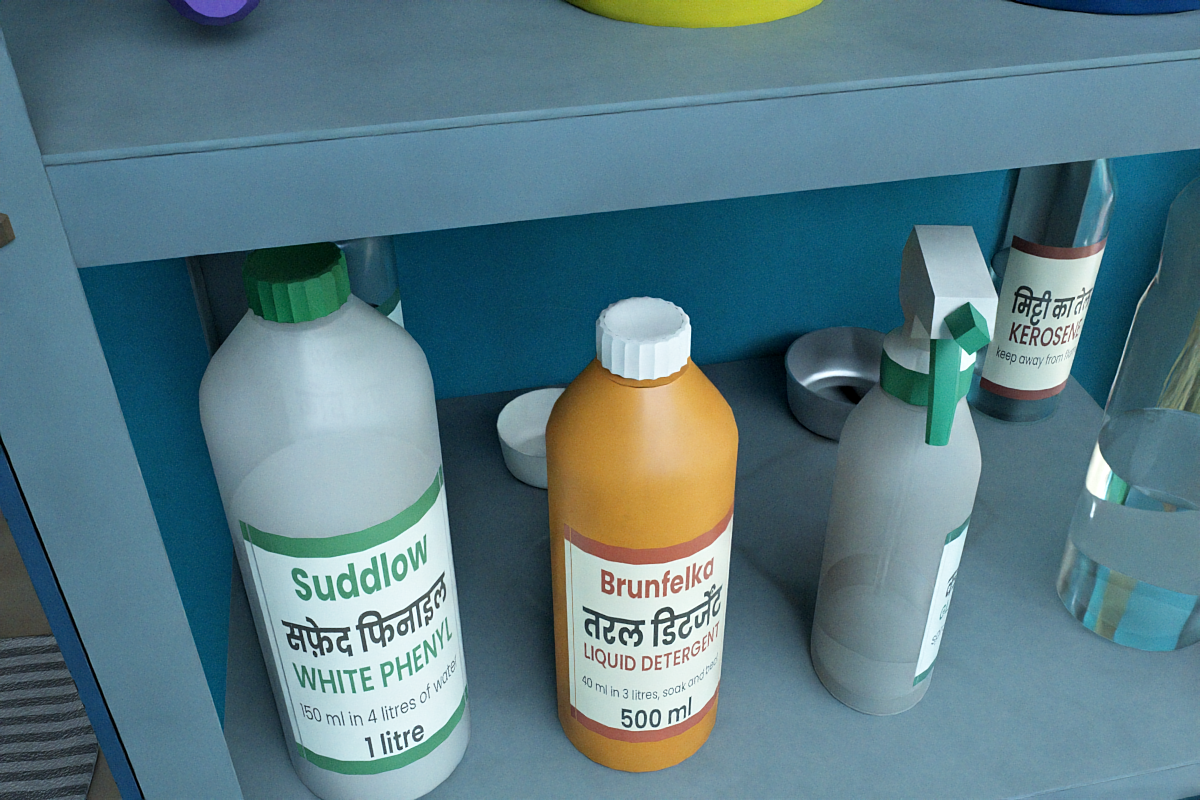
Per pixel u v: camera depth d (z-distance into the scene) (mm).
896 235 773
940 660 590
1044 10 344
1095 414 749
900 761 543
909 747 549
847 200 749
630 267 745
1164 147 336
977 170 327
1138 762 541
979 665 587
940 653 594
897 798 527
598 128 296
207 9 301
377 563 438
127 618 356
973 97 313
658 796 529
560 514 466
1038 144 326
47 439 314
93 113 290
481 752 548
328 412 400
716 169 310
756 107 302
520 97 296
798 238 758
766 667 587
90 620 354
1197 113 331
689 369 444
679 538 453
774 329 798
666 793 530
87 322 296
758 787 532
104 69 313
